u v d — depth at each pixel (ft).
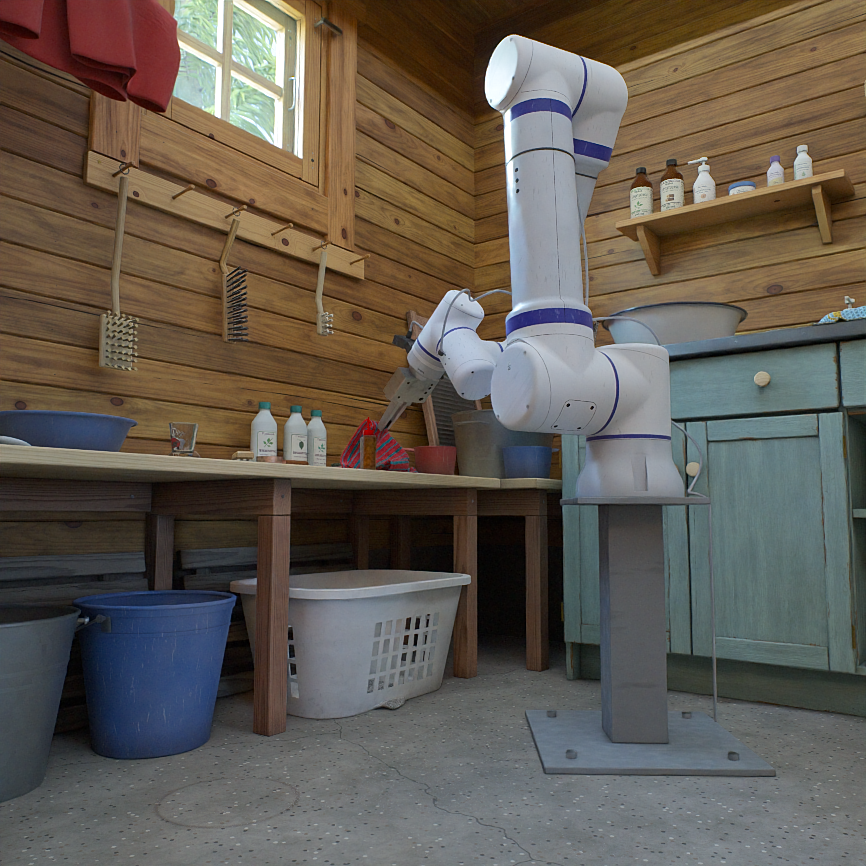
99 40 4.790
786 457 5.585
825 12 7.329
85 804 3.700
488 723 5.151
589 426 4.616
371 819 3.530
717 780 4.062
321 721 5.187
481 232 9.508
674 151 8.112
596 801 3.760
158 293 5.989
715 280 7.748
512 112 4.828
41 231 5.292
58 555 5.134
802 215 7.308
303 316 7.194
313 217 7.299
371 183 8.071
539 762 4.347
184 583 5.818
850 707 5.382
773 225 7.458
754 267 7.541
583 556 6.466
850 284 7.038
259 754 4.474
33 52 4.640
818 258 7.194
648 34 8.393
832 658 5.293
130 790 3.888
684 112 8.081
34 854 3.158
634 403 4.642
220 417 6.387
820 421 5.455
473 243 9.552
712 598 4.792
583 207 5.333
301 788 3.924
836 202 7.141
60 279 5.379
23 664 3.738
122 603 5.072
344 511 7.357
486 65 9.666
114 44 4.847
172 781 4.020
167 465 4.241
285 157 7.126
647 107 8.333
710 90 7.934
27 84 5.272
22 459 3.630
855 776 4.131
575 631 6.437
